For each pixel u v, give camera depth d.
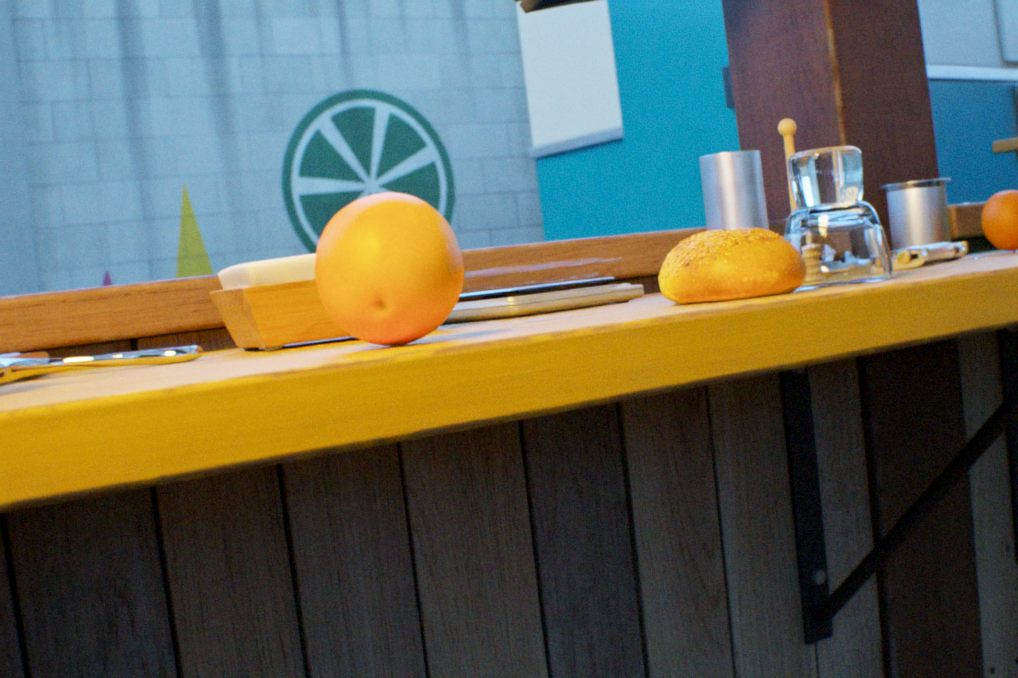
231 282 0.761
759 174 1.047
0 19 6.045
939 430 1.289
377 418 0.510
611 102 5.356
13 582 0.828
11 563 0.825
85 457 0.448
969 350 1.335
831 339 0.646
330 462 0.942
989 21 4.613
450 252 0.569
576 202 5.598
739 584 1.151
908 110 1.279
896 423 1.254
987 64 4.590
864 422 1.246
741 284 0.667
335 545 0.942
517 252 1.012
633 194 5.291
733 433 1.152
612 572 1.078
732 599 1.146
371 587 0.956
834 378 1.225
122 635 0.856
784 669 1.179
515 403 0.544
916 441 1.269
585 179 5.536
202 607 0.886
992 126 4.588
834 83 1.227
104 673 0.848
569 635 1.053
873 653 1.247
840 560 1.224
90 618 0.845
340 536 0.944
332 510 0.942
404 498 0.981
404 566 0.972
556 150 5.644
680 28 4.977
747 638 1.155
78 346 0.848
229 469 0.477
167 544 0.875
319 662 0.932
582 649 1.059
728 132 4.853
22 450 0.436
